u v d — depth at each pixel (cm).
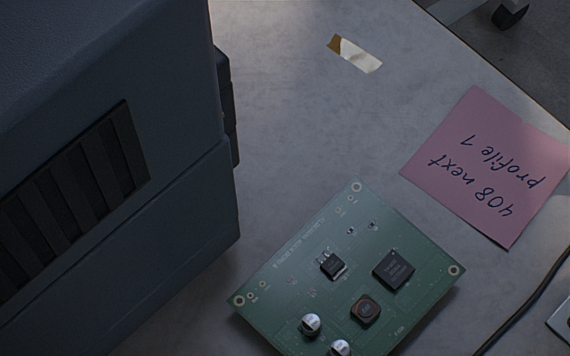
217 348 50.0
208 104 36.2
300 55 57.6
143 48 29.7
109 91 30.0
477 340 50.5
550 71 162.5
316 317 48.2
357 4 59.3
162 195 39.1
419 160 54.9
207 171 40.9
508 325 50.5
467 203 53.8
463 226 53.3
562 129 56.0
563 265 52.4
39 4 28.5
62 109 28.6
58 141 29.7
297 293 49.8
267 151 54.9
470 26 165.8
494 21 162.5
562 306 51.1
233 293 49.7
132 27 28.5
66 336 41.9
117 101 30.8
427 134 55.6
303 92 56.6
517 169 54.8
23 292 35.4
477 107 56.4
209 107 36.5
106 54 28.4
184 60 32.3
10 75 27.5
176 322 50.5
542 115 56.4
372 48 58.0
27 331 38.2
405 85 56.9
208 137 38.4
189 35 31.3
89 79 28.5
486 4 168.0
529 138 55.7
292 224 53.1
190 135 37.0
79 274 38.2
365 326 49.2
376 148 55.1
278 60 57.4
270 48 57.8
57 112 28.5
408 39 58.3
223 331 50.4
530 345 50.5
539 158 55.0
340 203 51.9
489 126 55.9
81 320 41.9
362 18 58.9
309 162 54.7
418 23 58.8
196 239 45.8
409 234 51.3
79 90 28.5
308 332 48.1
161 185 38.2
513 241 52.7
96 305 42.0
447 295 51.6
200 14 30.9
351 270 50.4
